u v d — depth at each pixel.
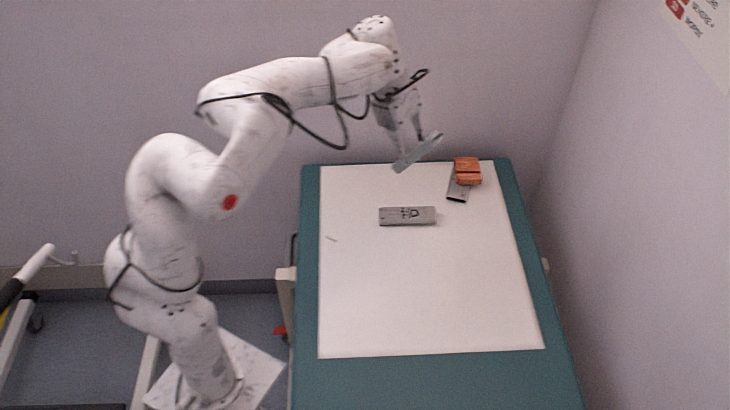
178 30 1.340
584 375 1.488
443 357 1.205
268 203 1.821
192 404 1.125
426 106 1.546
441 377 1.174
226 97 0.767
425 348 1.219
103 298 2.199
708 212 0.940
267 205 1.828
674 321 1.053
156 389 1.156
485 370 1.183
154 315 0.928
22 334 1.971
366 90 0.909
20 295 2.163
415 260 1.379
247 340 2.074
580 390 1.153
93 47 1.364
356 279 1.343
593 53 1.364
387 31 0.974
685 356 1.019
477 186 1.545
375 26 0.972
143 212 0.790
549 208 1.717
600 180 1.355
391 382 1.168
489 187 1.542
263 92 0.752
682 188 1.014
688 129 0.988
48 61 1.387
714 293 0.930
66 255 1.988
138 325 0.949
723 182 0.898
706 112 0.934
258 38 1.366
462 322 1.261
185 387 1.113
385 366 1.192
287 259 1.691
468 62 1.442
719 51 0.890
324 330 1.252
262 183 1.750
